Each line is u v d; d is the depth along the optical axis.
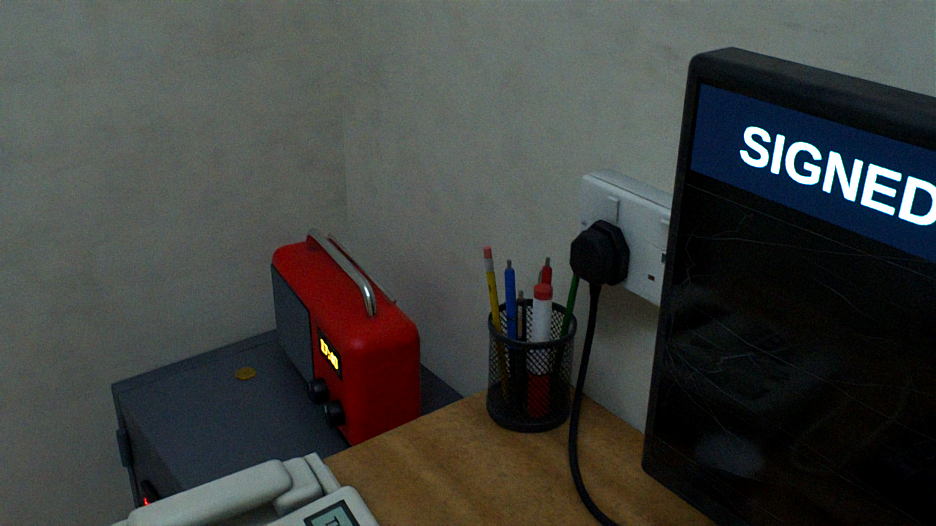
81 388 1.106
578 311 0.904
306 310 0.994
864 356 0.489
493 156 0.949
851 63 0.603
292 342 1.076
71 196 1.013
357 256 1.263
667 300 0.598
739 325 0.553
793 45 0.634
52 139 0.979
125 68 0.998
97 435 1.142
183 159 1.077
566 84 0.830
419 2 0.982
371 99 1.118
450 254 1.067
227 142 1.104
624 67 0.767
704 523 0.745
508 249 0.971
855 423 0.505
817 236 0.492
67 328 1.067
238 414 1.050
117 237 1.063
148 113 1.032
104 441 1.152
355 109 1.157
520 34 0.863
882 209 0.457
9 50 0.922
